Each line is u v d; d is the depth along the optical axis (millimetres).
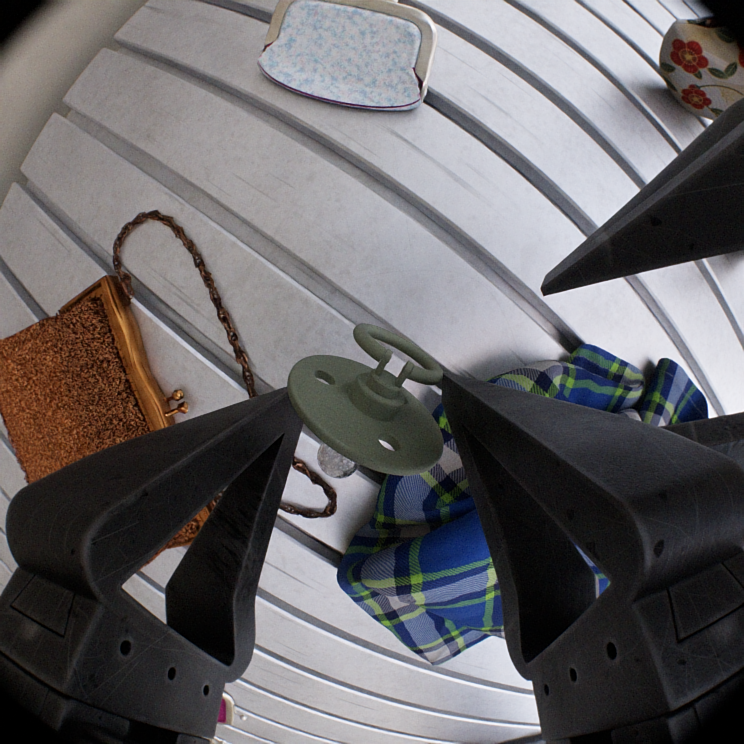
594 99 130
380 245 142
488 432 63
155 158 132
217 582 56
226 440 58
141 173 133
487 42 126
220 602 54
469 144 135
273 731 196
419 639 157
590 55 126
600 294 146
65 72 126
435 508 137
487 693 189
